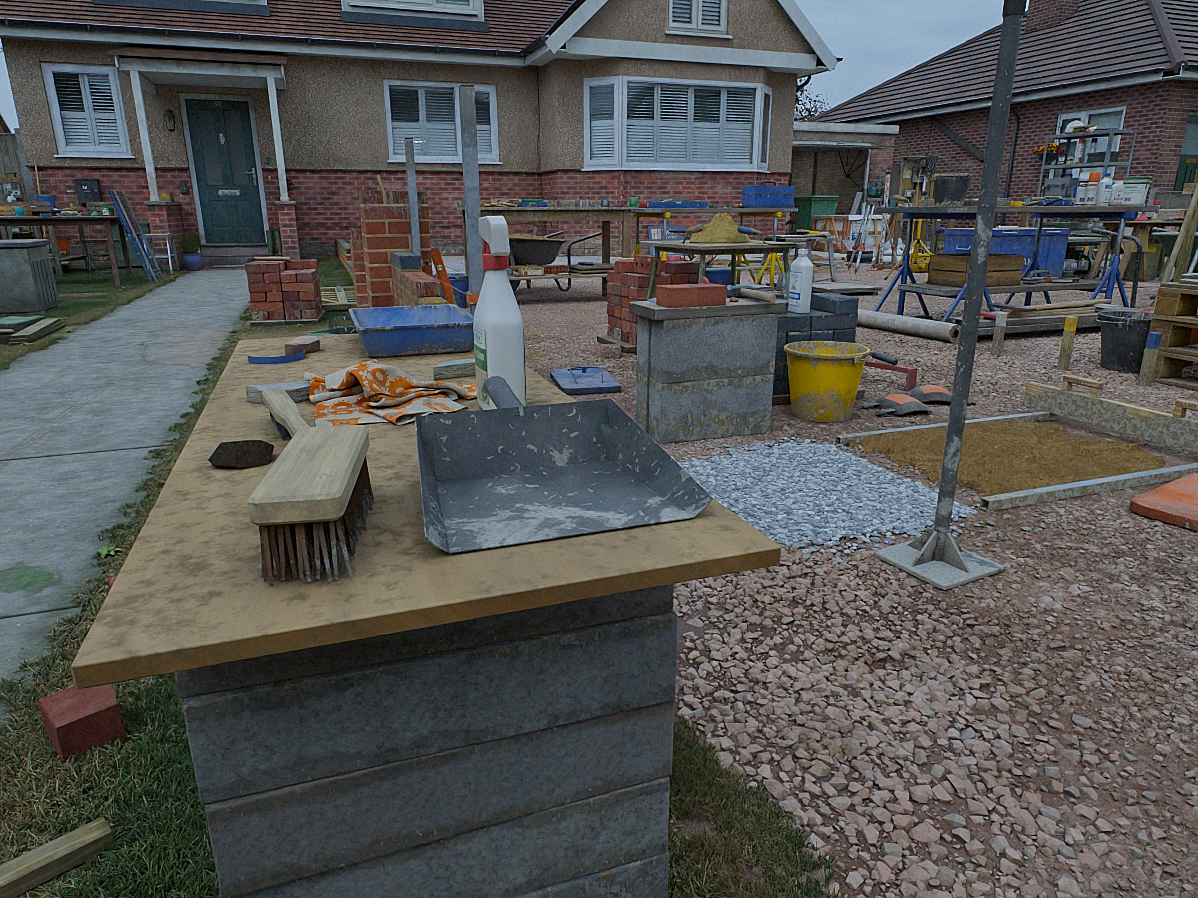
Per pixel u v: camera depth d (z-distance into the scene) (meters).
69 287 8.072
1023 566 1.752
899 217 10.030
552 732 0.750
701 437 2.712
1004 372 3.827
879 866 0.949
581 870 0.814
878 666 1.380
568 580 0.568
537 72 12.380
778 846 0.973
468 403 1.088
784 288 7.582
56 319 5.362
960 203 4.703
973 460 2.335
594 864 0.817
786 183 13.411
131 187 10.982
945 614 1.556
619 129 11.723
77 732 1.135
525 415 0.807
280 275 5.380
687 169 12.195
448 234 12.643
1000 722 1.228
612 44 11.244
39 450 2.624
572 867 0.808
